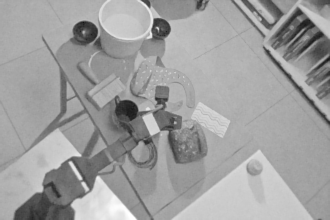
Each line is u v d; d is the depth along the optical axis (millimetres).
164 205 1351
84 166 939
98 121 1468
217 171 1464
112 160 969
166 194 1373
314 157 2484
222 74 2686
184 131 1437
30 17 2591
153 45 1725
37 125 2195
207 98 1635
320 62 2562
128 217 1291
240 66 2761
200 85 1663
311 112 2677
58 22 2620
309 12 2372
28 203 1239
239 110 2554
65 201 876
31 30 2537
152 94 1584
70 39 1645
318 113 2685
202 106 1606
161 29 1761
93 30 1656
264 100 2644
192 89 1640
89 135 2231
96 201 1296
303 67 2763
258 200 1437
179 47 1752
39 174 1303
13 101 2242
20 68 2368
